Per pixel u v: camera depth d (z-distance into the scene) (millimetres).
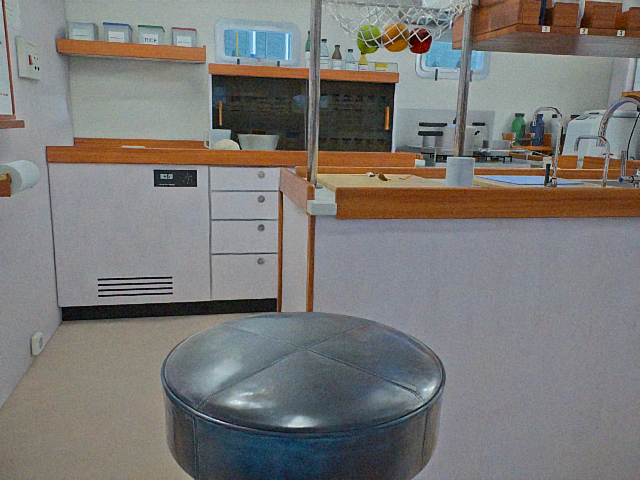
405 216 1435
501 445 1667
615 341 1672
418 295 1511
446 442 1626
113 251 2953
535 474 1713
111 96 3371
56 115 3001
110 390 2293
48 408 2145
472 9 1674
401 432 626
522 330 1600
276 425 593
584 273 1602
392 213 1426
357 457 603
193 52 3157
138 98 3403
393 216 1428
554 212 1520
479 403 1621
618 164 3056
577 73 3951
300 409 612
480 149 3258
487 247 1523
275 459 593
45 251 2750
